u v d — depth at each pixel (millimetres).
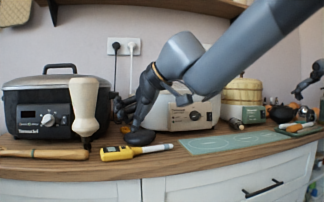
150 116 523
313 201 694
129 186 333
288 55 1011
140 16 746
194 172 369
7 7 534
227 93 684
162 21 774
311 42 944
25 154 291
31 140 416
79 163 310
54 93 399
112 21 717
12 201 274
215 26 846
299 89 749
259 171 434
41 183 286
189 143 429
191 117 502
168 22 782
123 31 735
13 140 396
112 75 743
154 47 778
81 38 691
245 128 599
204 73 254
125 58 750
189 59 277
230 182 408
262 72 954
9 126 379
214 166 357
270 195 456
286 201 491
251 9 173
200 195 388
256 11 167
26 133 361
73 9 665
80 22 681
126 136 437
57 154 307
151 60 780
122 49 733
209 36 842
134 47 727
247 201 428
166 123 523
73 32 678
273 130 550
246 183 425
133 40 741
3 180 261
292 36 1013
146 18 754
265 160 426
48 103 394
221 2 673
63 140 443
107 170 299
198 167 347
